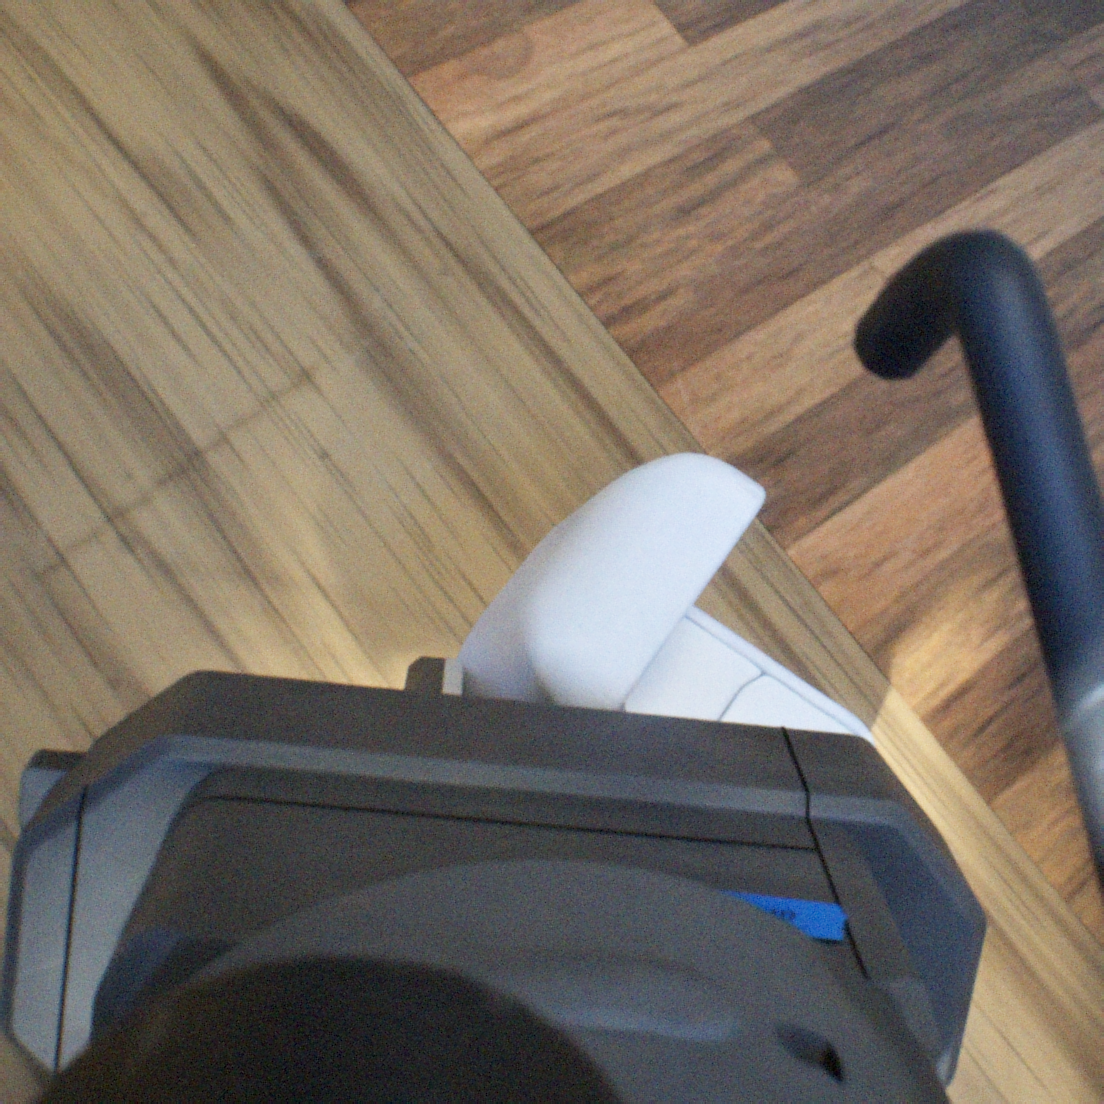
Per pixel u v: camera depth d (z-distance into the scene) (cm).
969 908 21.9
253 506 32.0
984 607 36.4
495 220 36.4
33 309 32.2
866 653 35.0
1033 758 35.2
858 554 35.9
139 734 20.4
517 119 37.6
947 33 43.1
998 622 36.3
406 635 31.9
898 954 18.2
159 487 31.5
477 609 32.6
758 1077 12.3
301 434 32.9
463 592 32.7
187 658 30.4
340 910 14.3
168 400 32.3
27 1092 26.8
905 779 34.1
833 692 34.4
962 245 11.2
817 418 36.9
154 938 16.2
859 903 19.1
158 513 31.3
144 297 33.0
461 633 32.3
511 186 36.8
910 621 35.6
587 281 36.4
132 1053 8.0
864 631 35.1
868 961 17.9
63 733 29.2
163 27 35.7
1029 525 11.0
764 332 37.4
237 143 35.1
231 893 17.0
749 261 38.1
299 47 36.6
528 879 14.4
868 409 37.5
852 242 39.3
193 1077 7.6
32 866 19.7
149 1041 8.0
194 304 33.3
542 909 13.9
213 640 30.7
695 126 39.2
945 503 37.1
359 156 35.9
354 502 32.7
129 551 30.9
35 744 29.0
